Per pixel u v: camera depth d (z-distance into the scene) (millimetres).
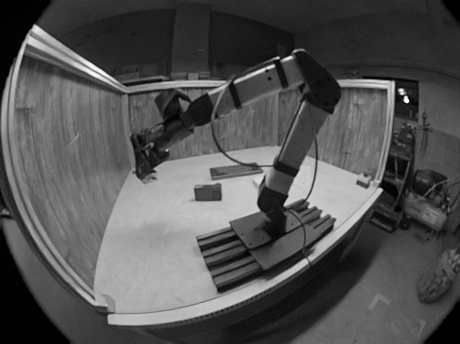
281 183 329
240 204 613
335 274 872
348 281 776
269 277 307
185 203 607
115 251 310
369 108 695
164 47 1719
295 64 245
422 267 517
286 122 1373
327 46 2111
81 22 627
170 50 1783
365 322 393
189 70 1864
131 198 602
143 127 956
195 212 554
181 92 305
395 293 478
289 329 525
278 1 1513
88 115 358
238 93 285
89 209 309
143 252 340
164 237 414
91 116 383
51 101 134
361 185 697
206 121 302
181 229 459
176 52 1680
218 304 235
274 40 2519
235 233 407
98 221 347
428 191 833
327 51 2154
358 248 1061
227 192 703
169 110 309
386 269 734
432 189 814
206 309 220
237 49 2271
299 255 363
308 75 239
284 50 2680
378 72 1499
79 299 82
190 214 540
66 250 134
